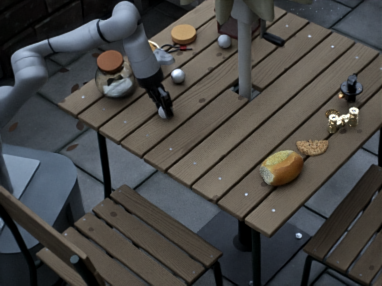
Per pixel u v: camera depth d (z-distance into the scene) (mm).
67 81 3638
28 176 2786
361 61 2466
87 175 3205
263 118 2303
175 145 2242
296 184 2113
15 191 2738
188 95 2392
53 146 3336
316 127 2265
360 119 2279
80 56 3776
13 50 3602
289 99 2362
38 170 2819
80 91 2432
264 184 2119
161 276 2276
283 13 2668
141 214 2442
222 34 2598
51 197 2723
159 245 2354
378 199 2437
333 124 2222
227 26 2610
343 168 3160
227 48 2546
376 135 3283
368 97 2347
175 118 2322
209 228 2963
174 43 2580
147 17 3964
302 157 2183
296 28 2604
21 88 2211
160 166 2187
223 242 2912
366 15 3884
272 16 1938
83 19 3882
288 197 2081
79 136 3372
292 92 2378
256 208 2060
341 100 2341
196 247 2339
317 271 2810
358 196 2448
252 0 1956
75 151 3308
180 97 2387
